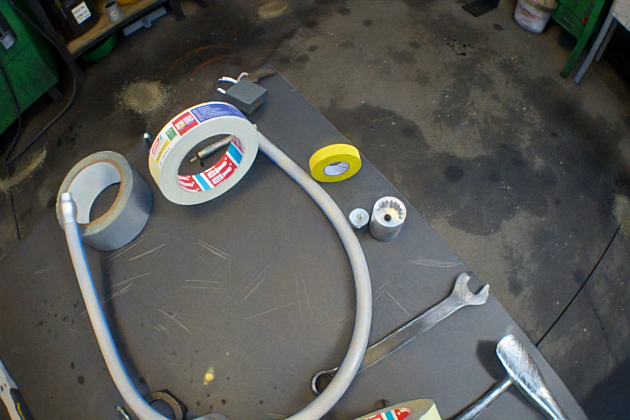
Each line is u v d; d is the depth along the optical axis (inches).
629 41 55.24
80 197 14.90
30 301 13.96
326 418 11.88
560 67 64.93
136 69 69.34
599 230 50.13
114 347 12.26
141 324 13.48
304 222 14.88
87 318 13.62
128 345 13.15
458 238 51.17
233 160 14.97
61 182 59.06
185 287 14.02
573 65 59.96
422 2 73.54
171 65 68.77
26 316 13.66
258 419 11.95
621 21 41.51
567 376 41.82
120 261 14.59
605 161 55.26
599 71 65.08
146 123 62.85
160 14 76.48
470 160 56.25
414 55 66.22
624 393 38.39
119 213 13.37
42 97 69.70
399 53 66.54
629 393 38.11
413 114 60.34
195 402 12.24
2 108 55.58
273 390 12.35
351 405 12.02
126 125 63.08
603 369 41.16
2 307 13.83
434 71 64.33
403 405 10.82
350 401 12.08
